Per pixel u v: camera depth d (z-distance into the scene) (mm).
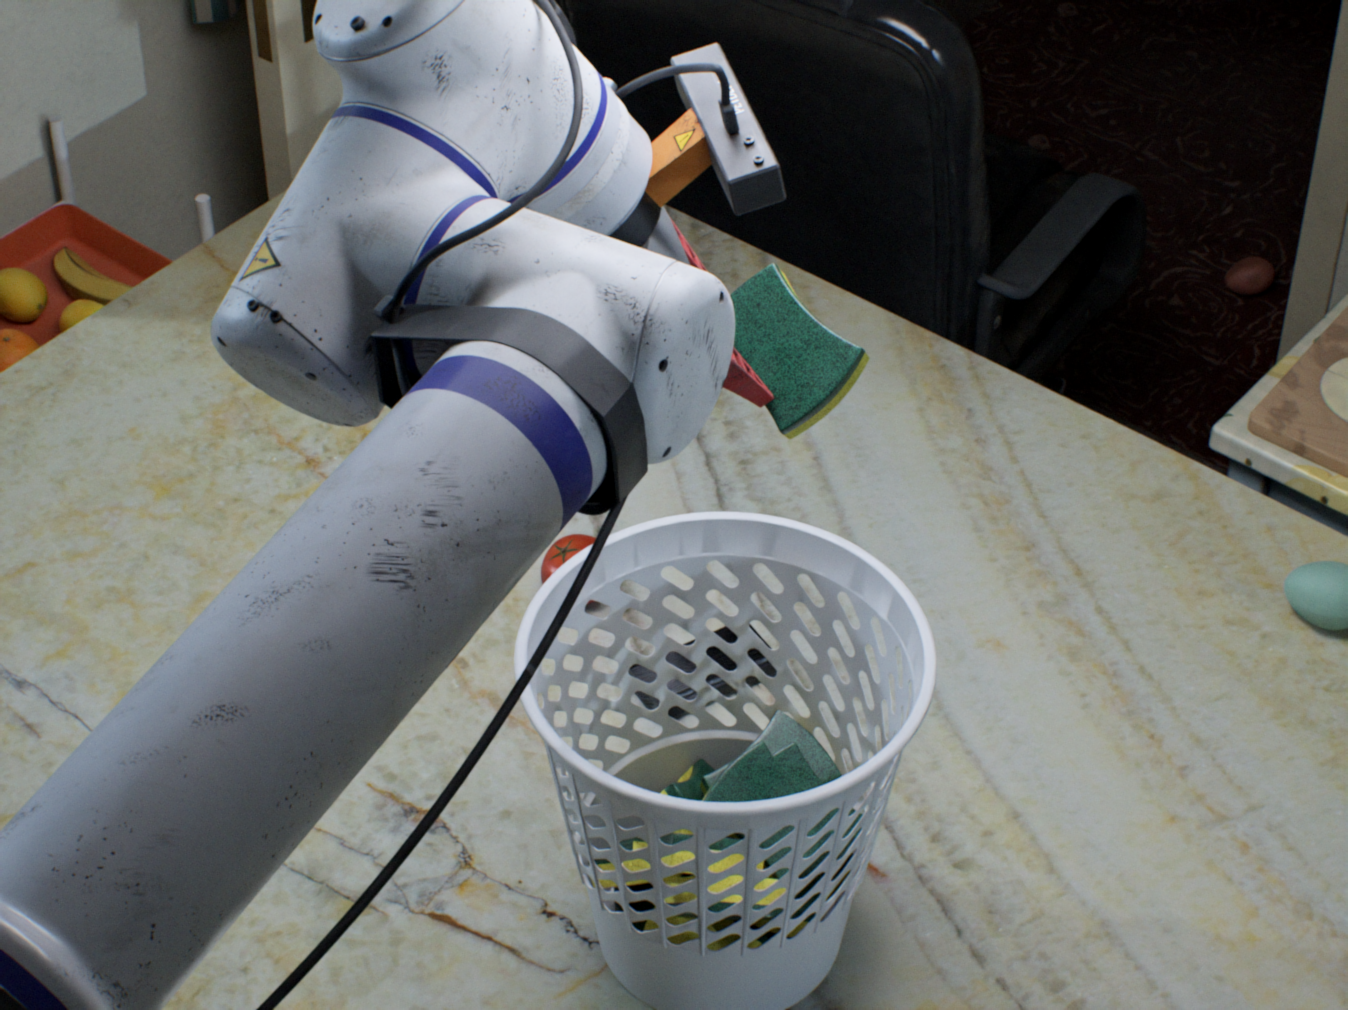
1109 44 4455
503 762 2078
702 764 1958
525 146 1337
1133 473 2342
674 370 1225
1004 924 1952
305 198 1289
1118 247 3116
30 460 2357
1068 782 2061
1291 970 1915
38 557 2258
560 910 1964
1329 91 2946
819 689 1906
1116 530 2285
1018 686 2141
